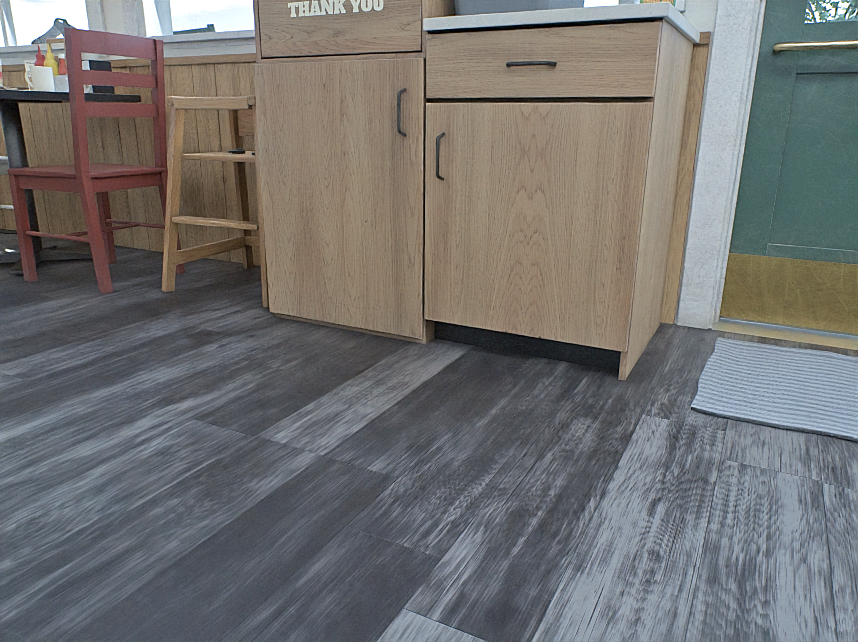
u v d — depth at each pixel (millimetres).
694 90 2001
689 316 2176
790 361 1861
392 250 1940
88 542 1053
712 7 1932
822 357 1891
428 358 1874
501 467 1292
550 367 1815
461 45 1680
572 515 1137
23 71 3450
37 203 3687
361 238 1980
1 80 2700
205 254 2681
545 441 1397
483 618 901
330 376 1737
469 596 942
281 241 2131
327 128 1936
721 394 1627
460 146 1753
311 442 1384
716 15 1920
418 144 1810
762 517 1137
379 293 2002
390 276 1967
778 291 2136
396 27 1770
